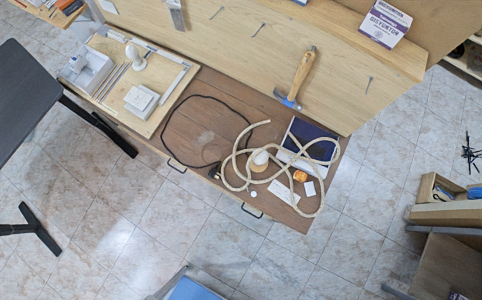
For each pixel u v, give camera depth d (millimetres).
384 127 1872
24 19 2288
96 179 1758
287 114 972
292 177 900
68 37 2176
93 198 1716
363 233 1638
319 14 532
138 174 1771
